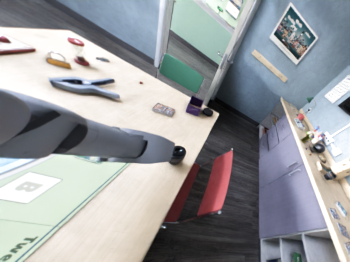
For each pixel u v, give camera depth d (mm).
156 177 454
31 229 261
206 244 957
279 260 1088
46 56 486
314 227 787
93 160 380
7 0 1210
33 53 466
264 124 2670
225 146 1760
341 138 1434
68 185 325
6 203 263
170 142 345
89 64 572
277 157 1494
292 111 2019
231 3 3949
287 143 1455
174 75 1082
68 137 172
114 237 318
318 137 1481
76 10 1520
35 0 1396
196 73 1103
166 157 333
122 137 237
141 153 289
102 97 515
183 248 868
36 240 257
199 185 1204
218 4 3978
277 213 1092
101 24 1607
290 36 1648
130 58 1721
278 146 1590
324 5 1455
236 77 2042
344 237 688
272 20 1553
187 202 1056
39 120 132
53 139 148
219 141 1750
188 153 591
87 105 465
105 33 1668
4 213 255
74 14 1543
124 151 247
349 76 1755
